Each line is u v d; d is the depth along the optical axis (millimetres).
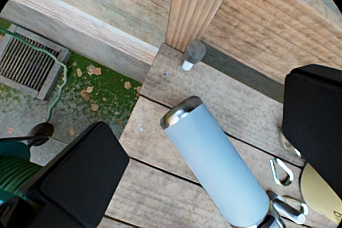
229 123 281
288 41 197
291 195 295
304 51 201
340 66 198
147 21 383
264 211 188
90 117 1033
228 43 249
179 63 270
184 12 183
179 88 269
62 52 976
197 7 168
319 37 173
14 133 962
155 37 451
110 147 71
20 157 712
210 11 166
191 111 188
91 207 53
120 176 72
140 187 254
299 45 195
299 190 298
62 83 1013
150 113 260
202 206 268
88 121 1030
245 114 286
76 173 51
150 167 258
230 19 202
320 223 304
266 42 213
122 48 592
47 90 957
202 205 268
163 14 341
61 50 976
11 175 553
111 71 1063
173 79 268
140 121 257
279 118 297
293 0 149
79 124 1021
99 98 1045
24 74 947
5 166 563
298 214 224
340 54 181
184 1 167
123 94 1070
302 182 289
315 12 150
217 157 186
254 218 185
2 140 620
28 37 950
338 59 189
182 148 200
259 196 192
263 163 288
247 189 187
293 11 159
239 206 186
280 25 180
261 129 290
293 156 299
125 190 250
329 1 180
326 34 166
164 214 258
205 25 189
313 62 212
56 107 1003
